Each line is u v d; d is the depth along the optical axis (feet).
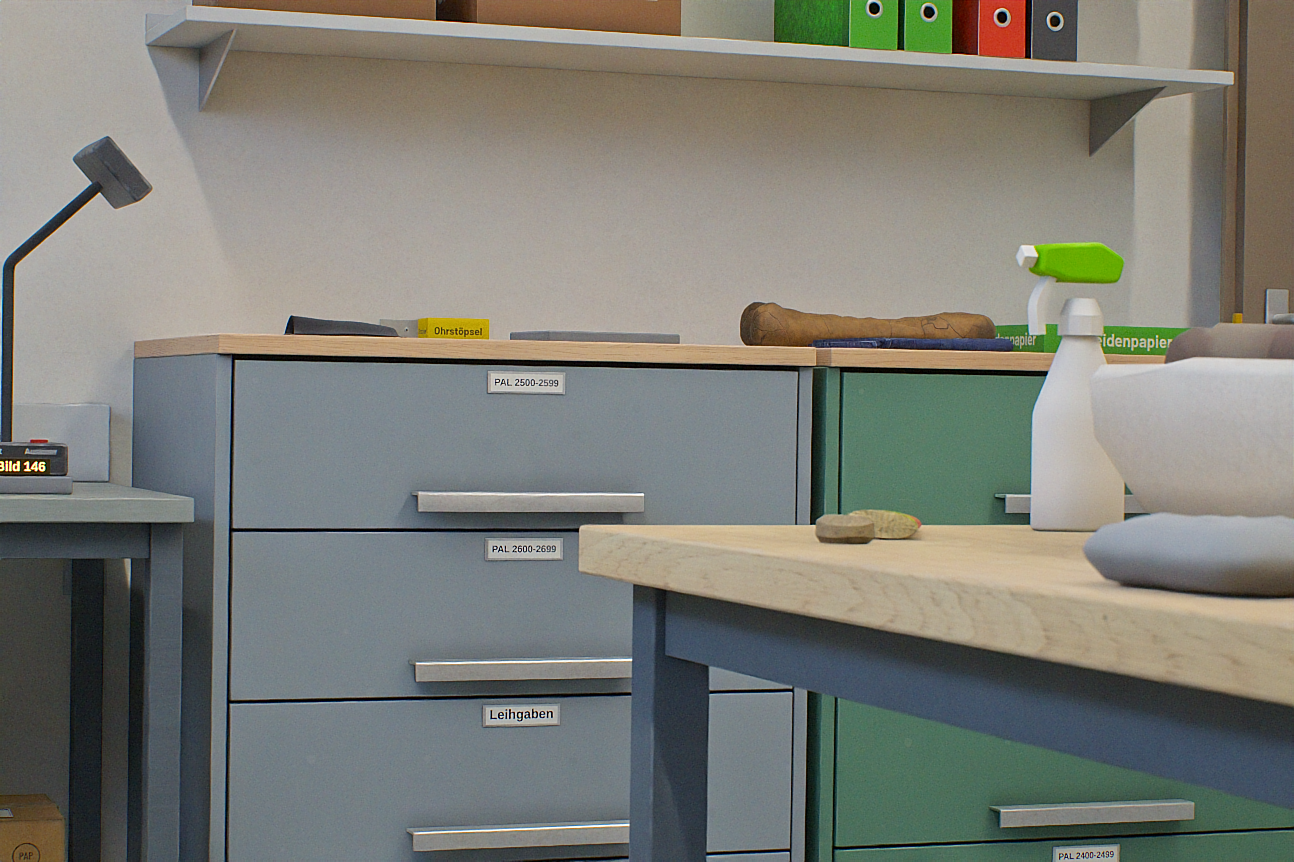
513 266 13.932
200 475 11.784
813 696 12.534
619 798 12.121
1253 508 6.156
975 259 14.795
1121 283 15.093
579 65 13.806
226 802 11.591
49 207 13.156
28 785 13.159
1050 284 7.696
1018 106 14.869
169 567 11.324
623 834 12.011
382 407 11.740
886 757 12.549
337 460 11.678
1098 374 6.736
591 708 12.072
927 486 12.599
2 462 11.301
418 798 11.816
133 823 13.159
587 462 12.051
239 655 11.549
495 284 13.902
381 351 11.709
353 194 13.651
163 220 13.339
